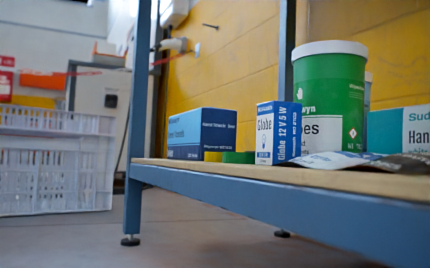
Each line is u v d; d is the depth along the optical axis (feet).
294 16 3.966
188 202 6.373
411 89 2.765
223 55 6.041
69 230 3.699
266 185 1.124
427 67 2.655
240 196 1.274
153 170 2.413
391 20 2.975
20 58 20.790
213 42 6.481
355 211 0.788
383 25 3.047
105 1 22.821
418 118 1.980
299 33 4.129
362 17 3.268
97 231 3.703
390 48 2.967
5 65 20.473
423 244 0.640
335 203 0.845
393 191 0.715
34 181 4.518
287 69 3.895
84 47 22.193
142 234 3.646
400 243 0.682
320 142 1.873
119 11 18.050
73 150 4.823
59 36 21.664
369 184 0.770
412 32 2.788
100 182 5.053
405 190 0.691
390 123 2.145
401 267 0.677
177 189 1.923
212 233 3.830
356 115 1.889
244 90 5.271
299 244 3.485
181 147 2.709
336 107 1.862
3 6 20.579
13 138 4.374
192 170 1.780
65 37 21.793
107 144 5.130
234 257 2.931
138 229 3.193
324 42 1.886
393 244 0.696
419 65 2.716
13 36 20.704
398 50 2.895
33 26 21.124
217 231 3.946
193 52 7.141
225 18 6.065
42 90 21.160
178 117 2.839
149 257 2.833
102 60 8.821
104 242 3.255
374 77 3.099
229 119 2.497
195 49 7.336
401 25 2.884
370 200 0.754
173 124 2.943
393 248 0.695
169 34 8.405
